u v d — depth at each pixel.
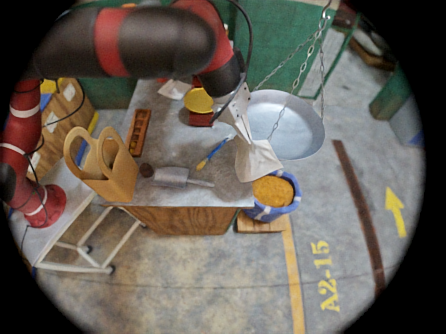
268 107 0.672
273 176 1.313
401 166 1.935
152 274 1.339
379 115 2.241
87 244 1.417
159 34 0.180
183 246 1.455
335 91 2.566
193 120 0.929
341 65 2.984
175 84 1.133
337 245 1.484
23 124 0.495
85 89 1.920
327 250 1.462
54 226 0.693
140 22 0.172
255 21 1.384
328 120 2.241
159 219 1.035
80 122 1.792
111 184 0.593
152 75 0.218
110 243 1.435
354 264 1.400
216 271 1.371
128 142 0.869
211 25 0.214
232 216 0.978
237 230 1.493
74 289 1.233
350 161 1.936
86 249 1.317
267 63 1.710
